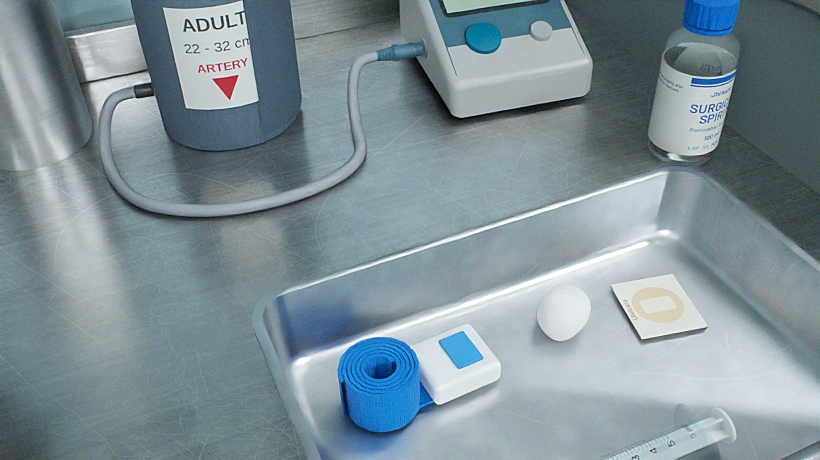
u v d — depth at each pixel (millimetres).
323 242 485
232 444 377
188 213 503
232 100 536
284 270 467
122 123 594
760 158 538
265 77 539
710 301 437
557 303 404
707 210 450
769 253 415
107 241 492
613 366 405
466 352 391
